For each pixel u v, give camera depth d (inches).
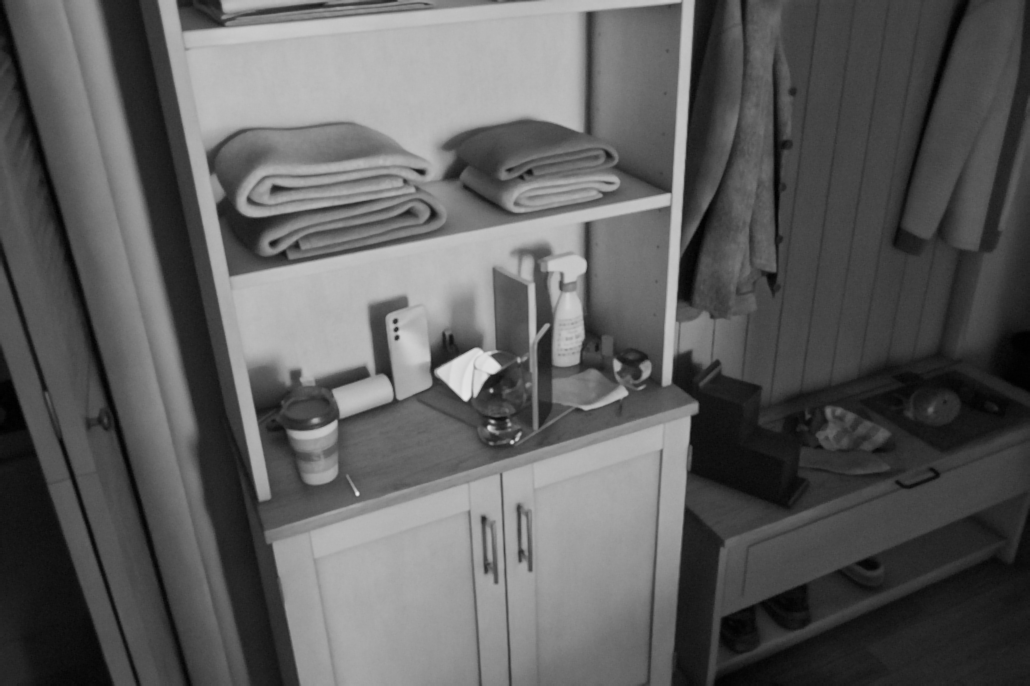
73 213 52.13
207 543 66.02
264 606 70.62
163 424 59.89
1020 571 90.69
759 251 66.86
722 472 73.84
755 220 66.07
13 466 66.33
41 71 48.53
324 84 54.98
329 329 61.93
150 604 58.90
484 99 59.97
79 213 52.27
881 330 87.91
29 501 67.85
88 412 49.28
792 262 78.70
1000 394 85.58
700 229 69.13
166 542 63.63
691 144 65.58
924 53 75.39
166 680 59.71
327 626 55.92
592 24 60.82
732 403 70.38
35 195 49.37
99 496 48.38
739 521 70.15
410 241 50.55
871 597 84.07
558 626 65.48
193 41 41.27
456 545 57.86
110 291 54.85
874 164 78.17
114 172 52.90
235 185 46.51
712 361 79.41
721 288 67.15
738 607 73.87
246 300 58.46
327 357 62.75
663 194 56.74
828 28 69.90
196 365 60.01
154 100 52.25
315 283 60.08
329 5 47.79
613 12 58.17
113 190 53.28
